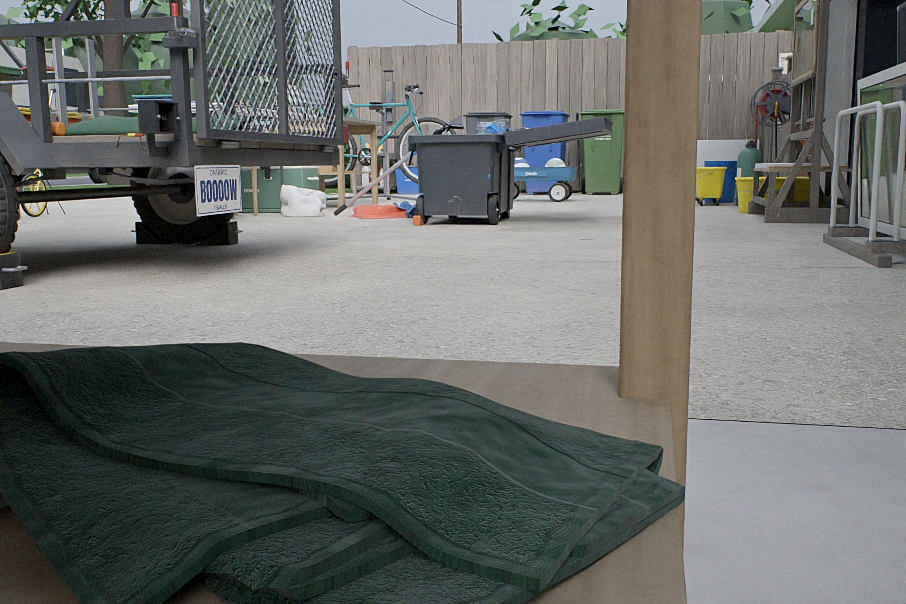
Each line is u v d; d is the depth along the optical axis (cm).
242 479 30.3
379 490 28.5
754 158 715.6
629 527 30.3
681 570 28.4
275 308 227.9
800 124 583.5
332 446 31.8
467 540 27.6
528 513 28.8
